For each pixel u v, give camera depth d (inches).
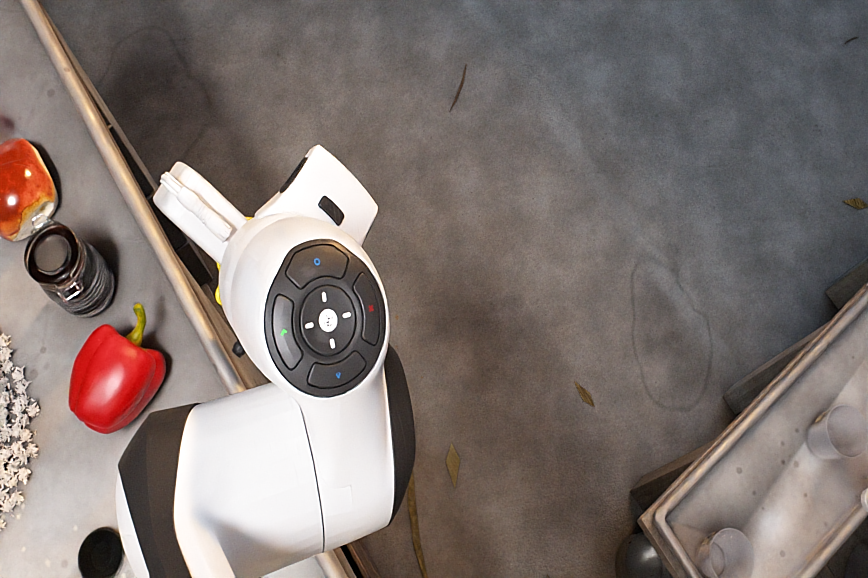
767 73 76.00
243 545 16.65
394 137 71.60
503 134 72.37
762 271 70.08
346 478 17.22
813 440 44.74
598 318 67.89
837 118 75.05
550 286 68.45
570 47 75.47
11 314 31.32
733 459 44.15
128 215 32.80
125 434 30.28
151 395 29.88
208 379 31.07
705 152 73.13
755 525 43.19
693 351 67.57
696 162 72.78
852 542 55.61
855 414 45.33
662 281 69.23
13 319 31.27
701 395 66.51
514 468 63.82
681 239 70.48
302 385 15.51
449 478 63.28
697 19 77.27
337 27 74.51
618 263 69.45
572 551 62.26
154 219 32.62
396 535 61.79
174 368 31.11
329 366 15.61
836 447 44.71
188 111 71.07
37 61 34.56
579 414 65.41
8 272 31.80
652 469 64.49
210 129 70.70
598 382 66.28
